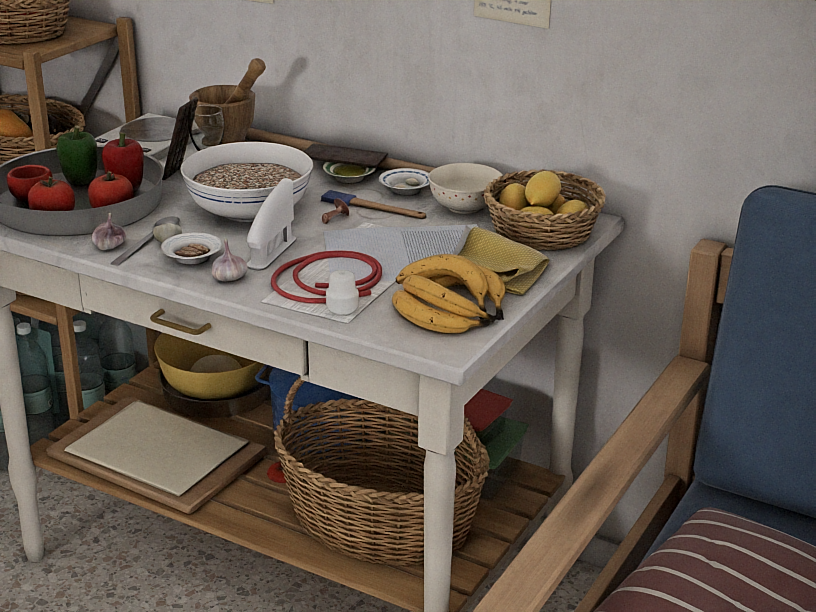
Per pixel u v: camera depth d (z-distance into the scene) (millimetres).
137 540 2862
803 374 2162
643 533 2362
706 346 2378
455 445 2086
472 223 2403
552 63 2387
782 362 2174
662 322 2490
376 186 2556
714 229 2360
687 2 2217
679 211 2380
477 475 2350
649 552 2205
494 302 2090
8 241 2330
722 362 2231
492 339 2020
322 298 2112
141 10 2821
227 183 2414
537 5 2354
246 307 2108
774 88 2202
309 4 2599
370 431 2586
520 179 2427
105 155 2460
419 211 2429
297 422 2532
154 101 2907
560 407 2584
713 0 2193
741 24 2186
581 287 2444
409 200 2496
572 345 2513
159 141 2708
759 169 2272
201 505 2549
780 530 2228
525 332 2273
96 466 2635
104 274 2238
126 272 2215
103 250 2290
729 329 2210
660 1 2240
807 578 1928
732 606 1884
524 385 2713
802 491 2206
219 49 2757
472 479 2457
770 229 2135
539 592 1819
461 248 2232
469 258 2215
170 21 2793
